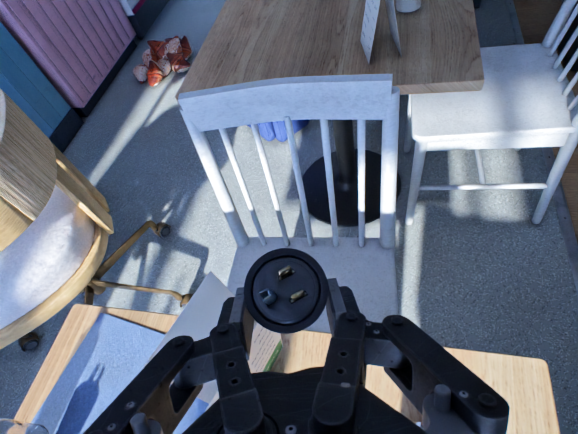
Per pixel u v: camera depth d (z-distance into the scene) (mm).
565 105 1030
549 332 1135
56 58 2034
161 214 1729
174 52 2364
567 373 1067
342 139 1348
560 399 1036
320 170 1671
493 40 1966
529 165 1486
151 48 2514
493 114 1063
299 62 894
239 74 916
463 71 762
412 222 1434
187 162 1898
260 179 1731
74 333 593
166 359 149
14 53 1863
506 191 1440
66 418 516
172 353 152
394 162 700
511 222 1363
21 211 848
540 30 1937
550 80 1094
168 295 1474
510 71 1148
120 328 579
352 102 625
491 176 1492
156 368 144
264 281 187
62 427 510
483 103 1095
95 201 1130
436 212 1448
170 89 2312
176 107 2190
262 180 1725
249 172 1771
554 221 1332
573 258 1244
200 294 363
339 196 1560
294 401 123
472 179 1501
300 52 918
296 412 119
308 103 648
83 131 2239
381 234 860
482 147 1090
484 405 112
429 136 1065
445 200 1470
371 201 1520
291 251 190
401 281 1318
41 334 1488
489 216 1394
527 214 1368
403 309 1261
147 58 2415
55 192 1104
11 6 1788
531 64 1148
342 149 1390
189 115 688
